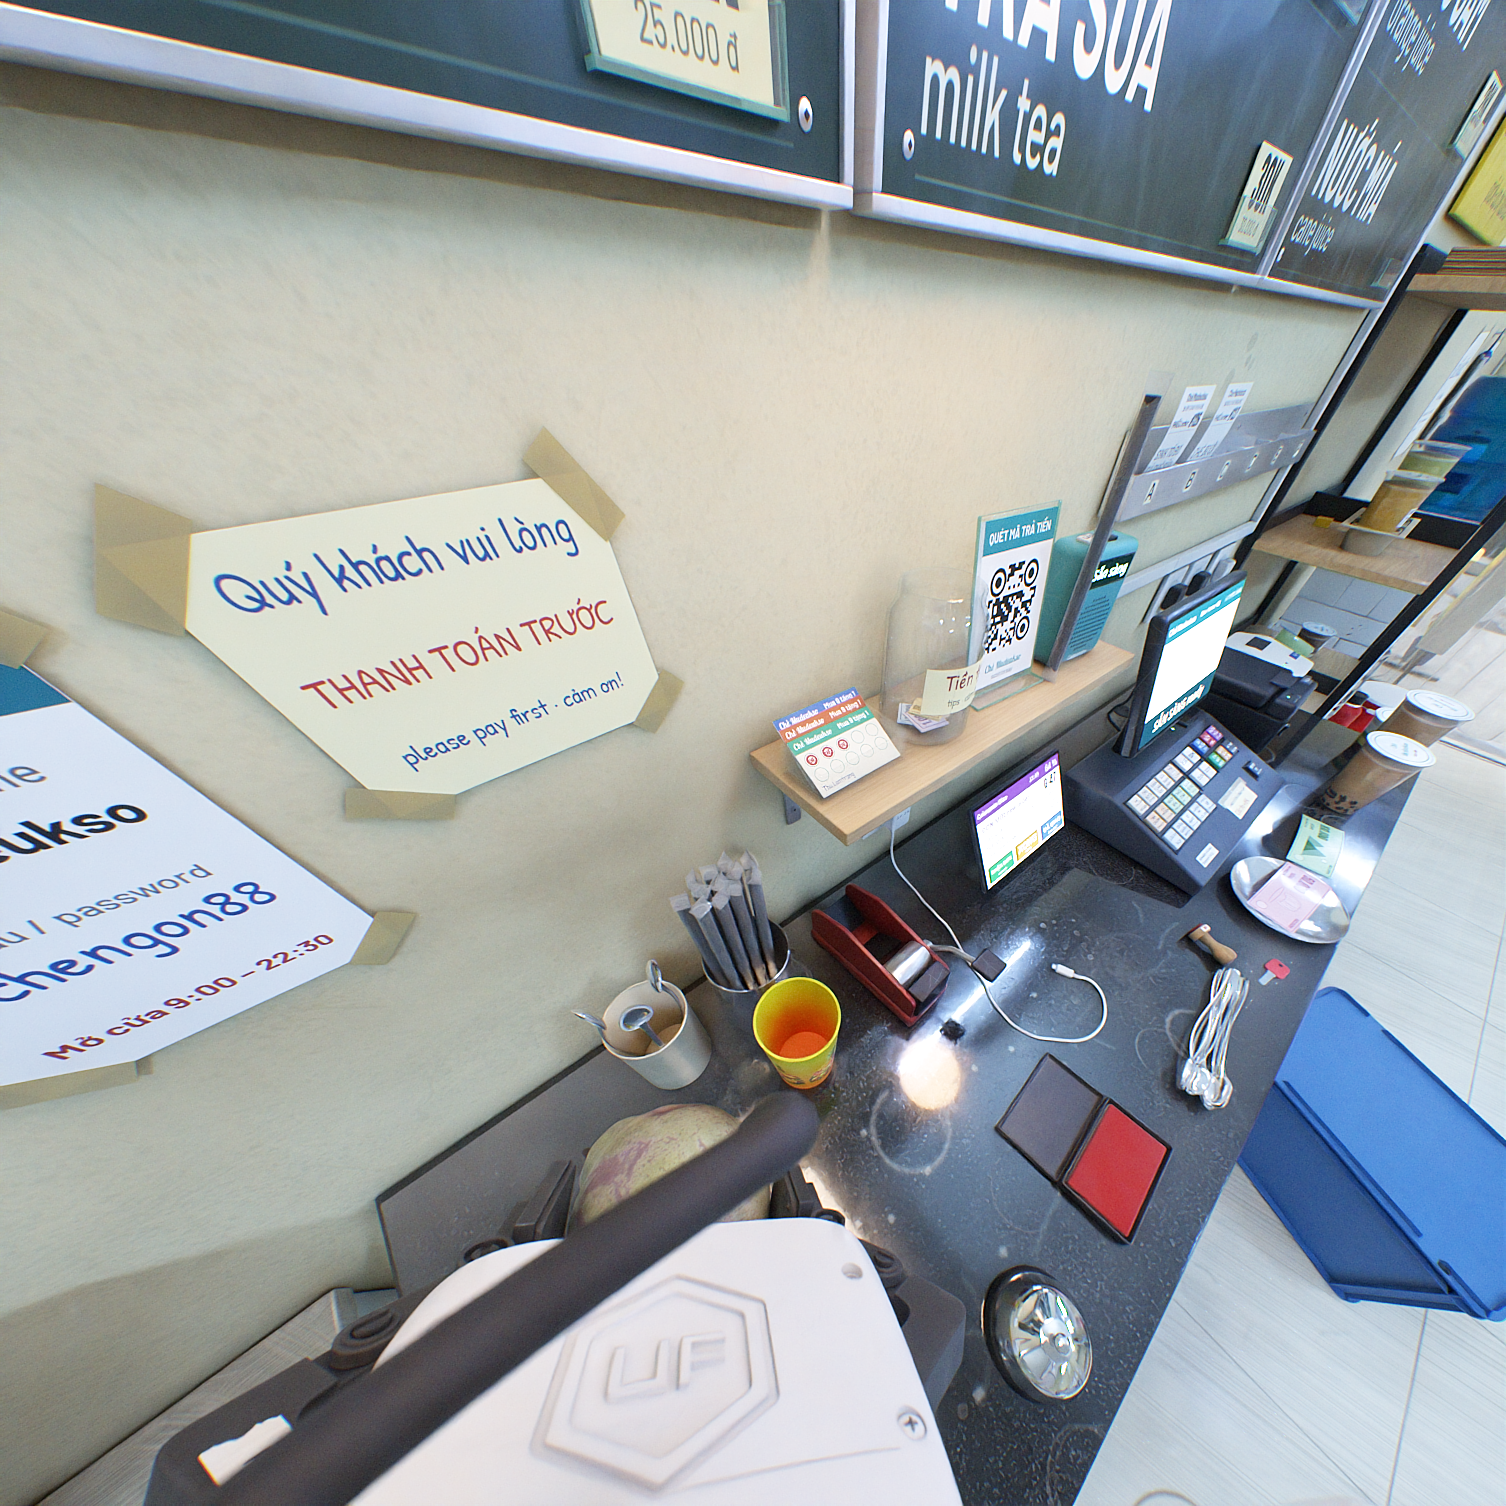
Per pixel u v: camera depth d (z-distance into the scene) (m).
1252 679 0.845
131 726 0.185
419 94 0.140
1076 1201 0.443
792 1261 0.112
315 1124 0.344
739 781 0.428
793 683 0.402
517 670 0.258
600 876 0.385
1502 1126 1.362
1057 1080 0.515
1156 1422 0.966
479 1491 0.062
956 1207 0.441
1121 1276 0.415
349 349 0.169
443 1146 0.451
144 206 0.134
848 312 0.266
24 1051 0.217
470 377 0.191
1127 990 0.591
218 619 0.182
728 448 0.266
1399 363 1.020
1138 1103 0.507
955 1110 0.494
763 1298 0.100
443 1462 0.065
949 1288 0.404
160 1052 0.255
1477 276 0.688
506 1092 0.466
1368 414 1.092
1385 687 2.459
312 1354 0.431
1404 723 0.788
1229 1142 0.487
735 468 0.275
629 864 0.398
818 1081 0.493
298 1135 0.340
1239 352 0.565
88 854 0.195
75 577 0.160
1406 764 0.745
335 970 0.290
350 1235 0.437
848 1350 0.091
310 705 0.212
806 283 0.246
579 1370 0.080
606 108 0.165
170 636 0.179
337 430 0.177
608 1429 0.072
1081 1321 0.362
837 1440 0.074
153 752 0.193
